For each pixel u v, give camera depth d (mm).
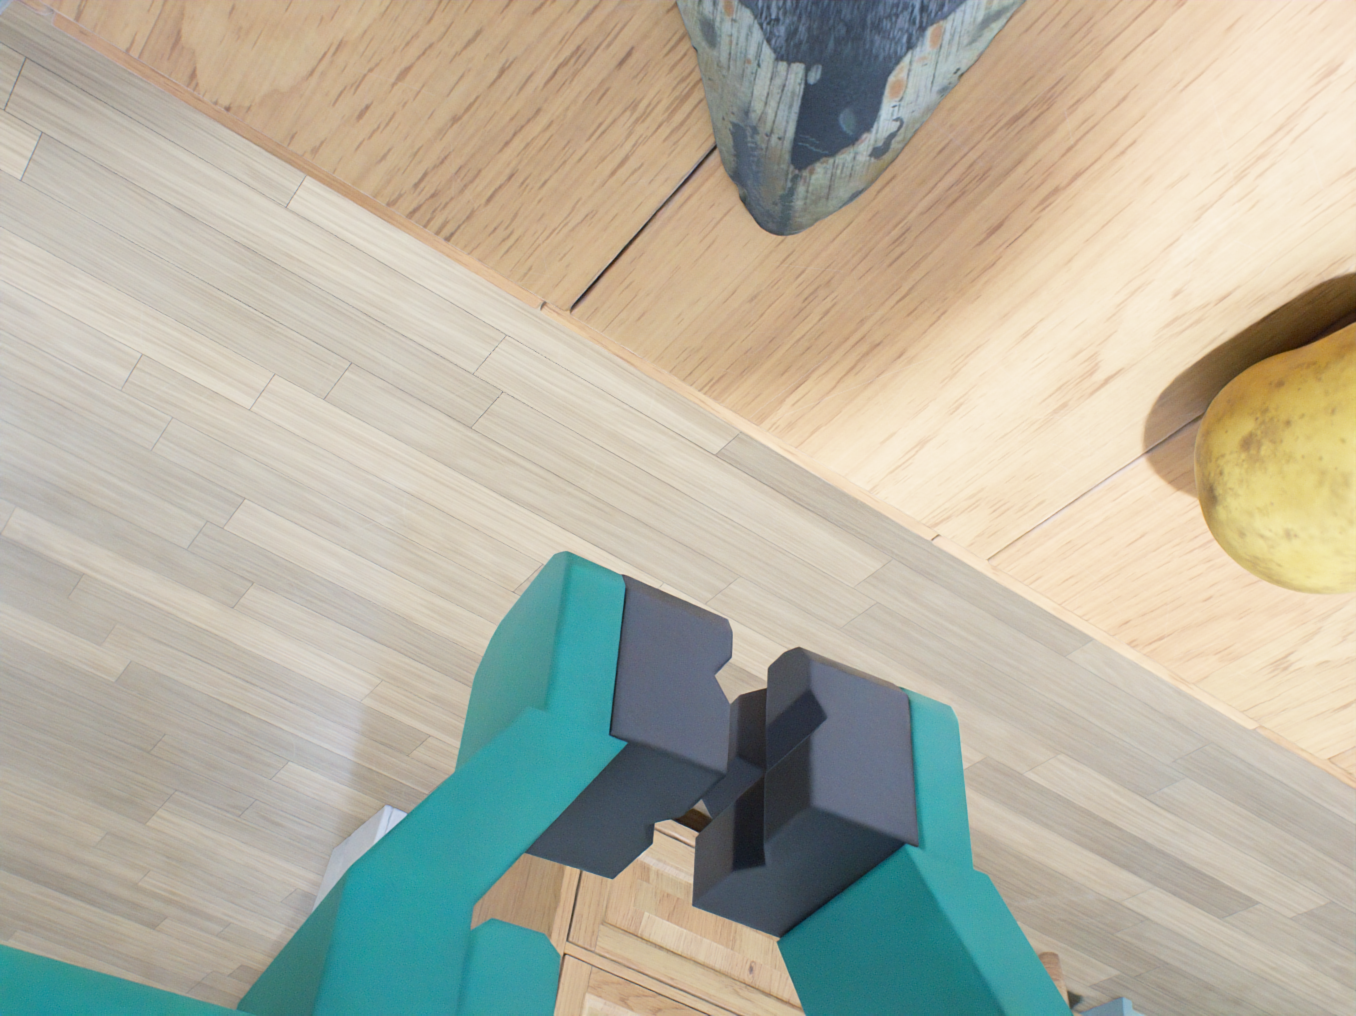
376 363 1530
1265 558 403
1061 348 444
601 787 109
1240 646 530
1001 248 421
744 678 1832
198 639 1933
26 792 2294
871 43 362
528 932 89
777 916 121
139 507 1753
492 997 86
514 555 1722
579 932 1738
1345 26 361
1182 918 2097
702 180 418
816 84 373
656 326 460
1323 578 399
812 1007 119
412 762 2078
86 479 1729
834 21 359
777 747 121
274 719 2047
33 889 2539
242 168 1373
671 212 428
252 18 401
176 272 1477
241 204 1404
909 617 1705
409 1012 83
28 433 1684
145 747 2148
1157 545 499
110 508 1762
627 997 1728
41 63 1320
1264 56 369
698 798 110
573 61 397
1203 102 380
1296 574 401
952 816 116
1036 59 378
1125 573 511
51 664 2024
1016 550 510
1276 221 403
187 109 1334
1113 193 403
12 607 1938
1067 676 1743
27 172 1412
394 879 87
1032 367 451
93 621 1936
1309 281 415
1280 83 374
